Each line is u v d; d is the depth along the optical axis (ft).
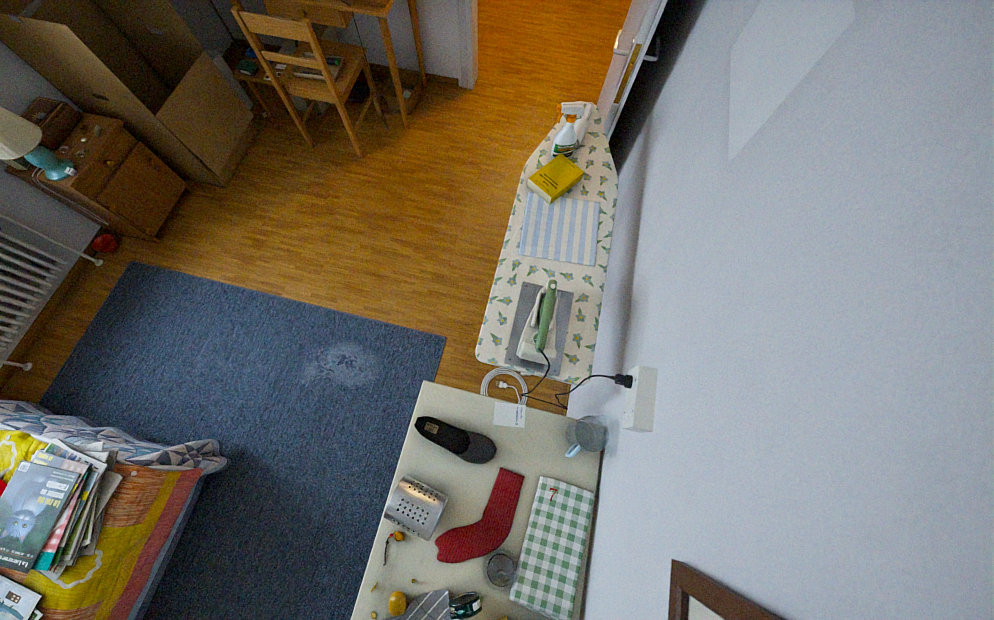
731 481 1.846
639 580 2.515
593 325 3.915
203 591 5.427
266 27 5.837
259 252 7.405
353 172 8.098
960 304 1.071
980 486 0.939
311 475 5.970
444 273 7.246
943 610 0.953
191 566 5.535
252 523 5.733
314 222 7.651
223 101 7.346
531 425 3.907
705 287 2.552
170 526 4.973
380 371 6.559
